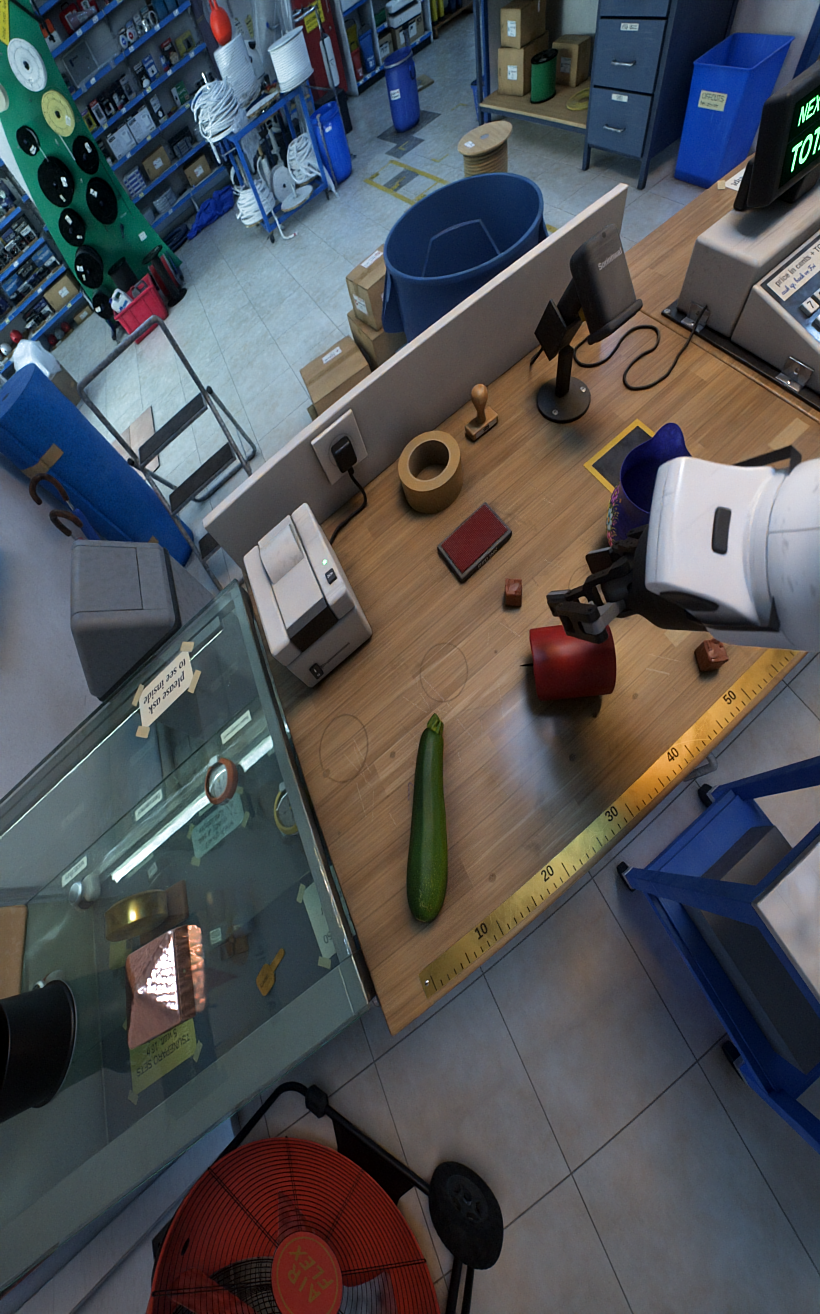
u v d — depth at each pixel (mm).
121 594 1116
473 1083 1042
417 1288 782
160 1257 632
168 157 4688
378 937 451
